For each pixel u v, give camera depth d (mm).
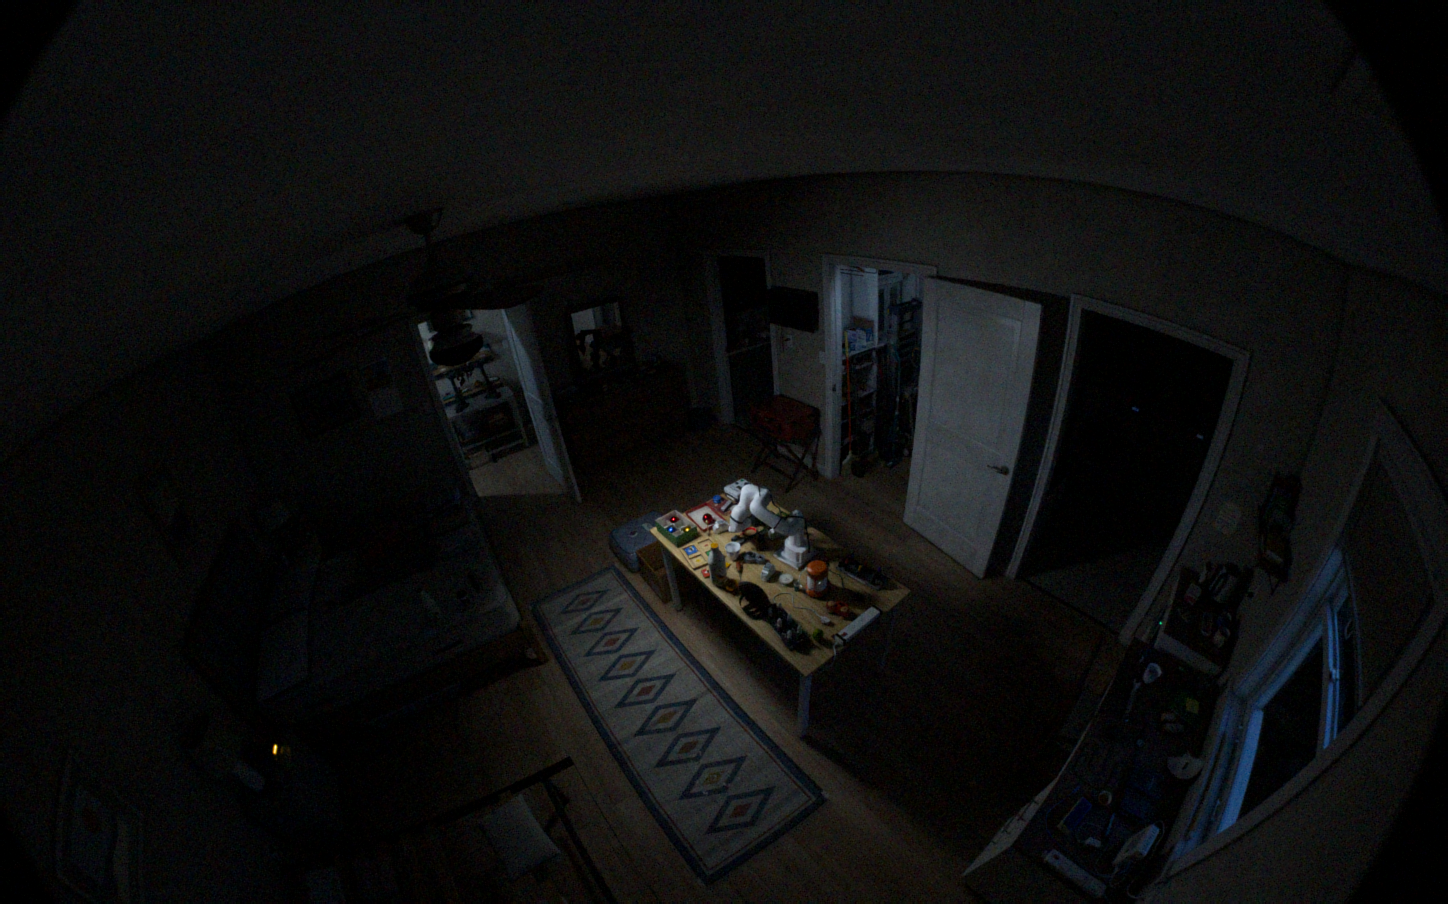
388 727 2485
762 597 2335
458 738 2454
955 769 1972
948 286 2611
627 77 462
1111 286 1783
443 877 1410
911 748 2148
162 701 1082
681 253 5090
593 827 1975
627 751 2375
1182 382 3085
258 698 1841
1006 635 2636
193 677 1440
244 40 100
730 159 1666
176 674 1297
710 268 4781
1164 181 882
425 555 3087
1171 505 3028
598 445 4975
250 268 863
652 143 1039
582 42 322
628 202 4570
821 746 2273
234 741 1295
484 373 5482
